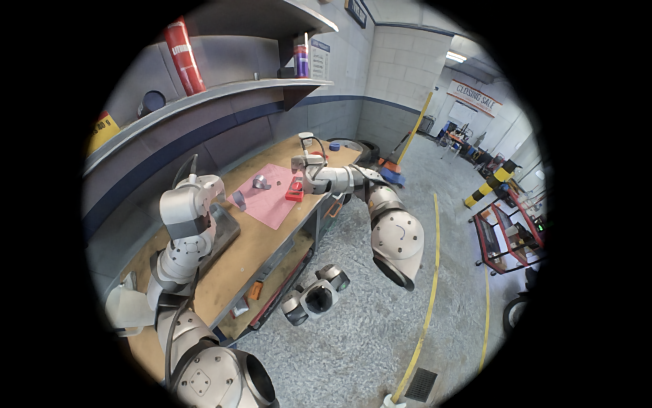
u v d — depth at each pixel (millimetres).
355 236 1303
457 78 2022
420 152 2869
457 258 1024
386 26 656
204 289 262
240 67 351
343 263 1126
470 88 1898
